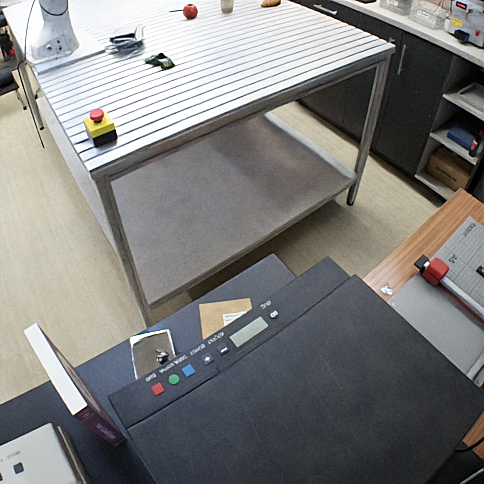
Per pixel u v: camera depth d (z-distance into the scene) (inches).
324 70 51.29
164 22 65.89
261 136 85.50
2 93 105.40
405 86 76.50
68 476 16.79
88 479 18.47
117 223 42.58
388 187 85.89
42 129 104.83
